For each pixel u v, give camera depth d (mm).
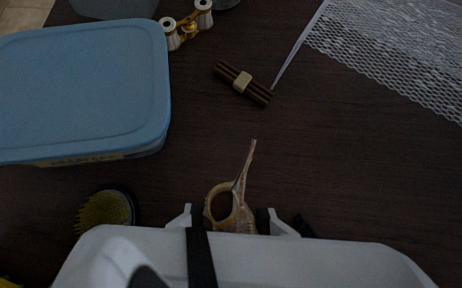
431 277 227
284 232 180
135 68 248
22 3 1541
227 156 292
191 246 150
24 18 1471
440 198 259
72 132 217
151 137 209
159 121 216
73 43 269
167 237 165
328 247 153
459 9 387
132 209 258
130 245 79
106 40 269
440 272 229
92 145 208
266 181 276
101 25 278
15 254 254
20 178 292
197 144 301
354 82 333
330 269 138
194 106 327
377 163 279
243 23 397
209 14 374
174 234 168
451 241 240
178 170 287
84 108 228
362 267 139
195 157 294
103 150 206
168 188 278
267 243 158
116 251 74
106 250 73
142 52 258
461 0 397
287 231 179
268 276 135
